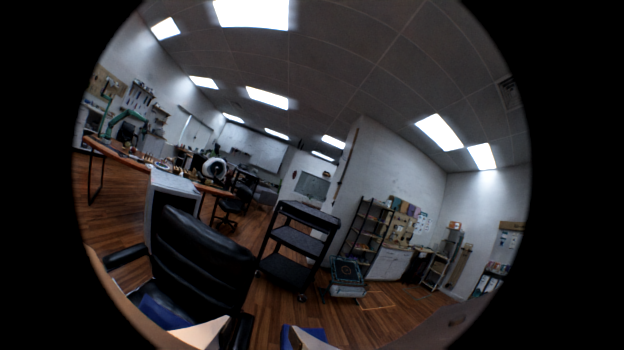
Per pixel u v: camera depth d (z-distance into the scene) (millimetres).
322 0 722
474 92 611
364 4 616
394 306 1130
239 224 2705
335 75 1890
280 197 5254
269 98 3379
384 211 2401
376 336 591
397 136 2575
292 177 5337
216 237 456
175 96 2938
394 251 1983
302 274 1522
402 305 1119
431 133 1906
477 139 1087
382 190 2440
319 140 5135
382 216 2395
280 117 4405
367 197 2402
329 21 992
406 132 2369
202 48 1745
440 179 2639
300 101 3064
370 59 1319
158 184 697
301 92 2698
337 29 1073
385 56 1158
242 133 6890
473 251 1000
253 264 489
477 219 1252
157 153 2668
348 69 1661
